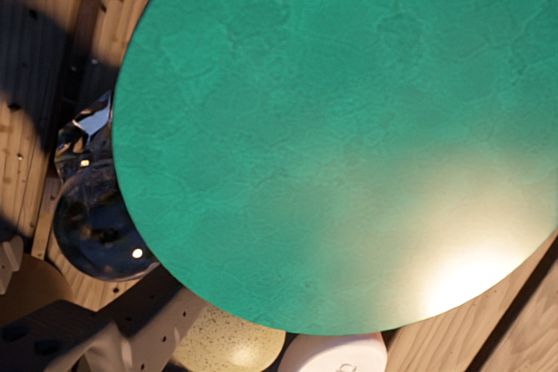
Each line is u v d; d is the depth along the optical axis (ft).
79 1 0.862
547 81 0.395
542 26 0.376
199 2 0.345
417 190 0.427
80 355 0.427
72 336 0.430
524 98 0.400
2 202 0.976
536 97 0.400
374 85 0.383
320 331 0.485
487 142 0.414
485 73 0.387
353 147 0.404
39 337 0.427
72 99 2.161
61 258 1.042
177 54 0.359
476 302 1.196
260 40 0.360
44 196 2.974
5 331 0.438
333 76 0.377
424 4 0.360
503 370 1.305
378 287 0.469
